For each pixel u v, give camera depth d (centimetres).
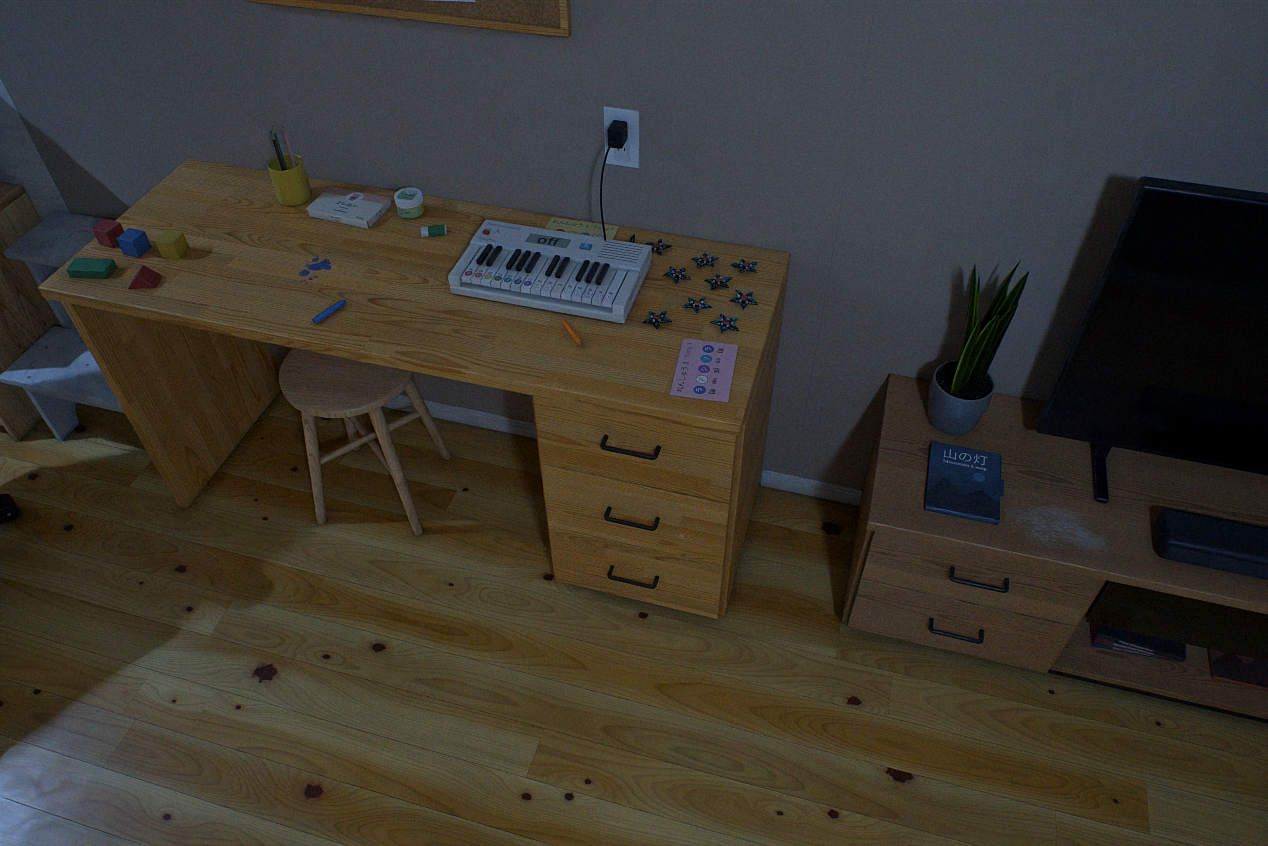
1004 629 186.5
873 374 202.9
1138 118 150.0
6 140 227.0
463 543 226.3
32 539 228.1
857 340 197.6
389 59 181.1
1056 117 153.6
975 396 182.2
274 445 249.3
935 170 166.0
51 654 206.0
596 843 177.1
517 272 175.5
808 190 175.9
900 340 194.5
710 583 195.0
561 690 199.2
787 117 166.8
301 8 178.6
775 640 207.1
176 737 192.4
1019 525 172.3
